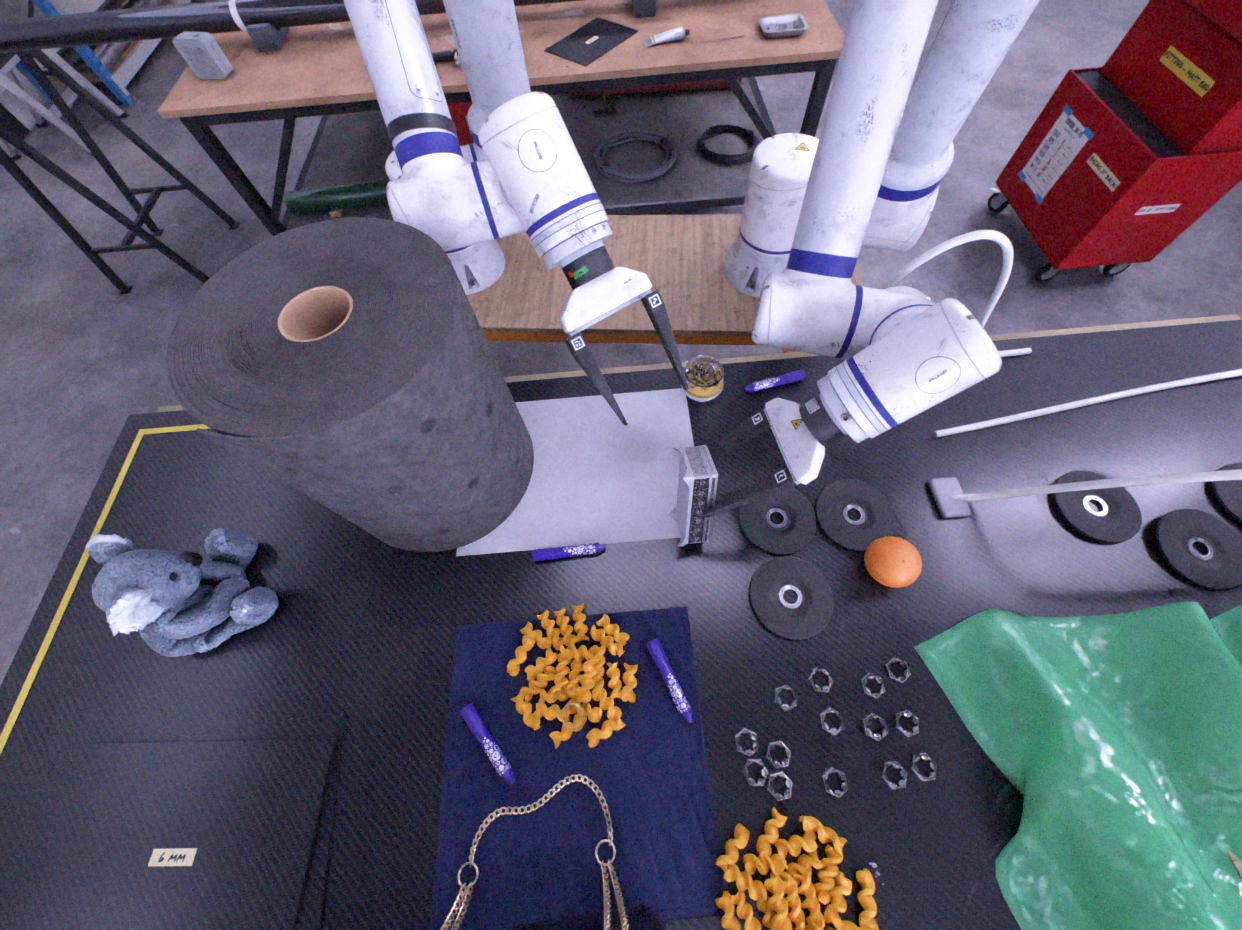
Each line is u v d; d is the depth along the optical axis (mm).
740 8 1874
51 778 687
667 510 835
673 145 2336
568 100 2617
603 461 884
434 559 814
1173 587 741
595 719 680
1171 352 938
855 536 789
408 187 642
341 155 2475
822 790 644
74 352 2444
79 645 775
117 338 2475
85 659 764
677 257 1248
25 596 1869
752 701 696
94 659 764
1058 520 797
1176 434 858
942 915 582
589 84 1764
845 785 640
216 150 1869
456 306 536
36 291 2665
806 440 630
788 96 3215
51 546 1961
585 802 649
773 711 689
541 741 684
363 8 600
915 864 605
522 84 926
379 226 602
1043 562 767
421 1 1815
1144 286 2331
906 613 741
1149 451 846
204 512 873
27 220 2963
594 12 1913
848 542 785
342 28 1946
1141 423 871
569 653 715
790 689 695
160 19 1810
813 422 616
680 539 811
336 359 509
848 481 834
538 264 1259
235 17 1817
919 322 545
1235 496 792
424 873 623
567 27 1866
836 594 759
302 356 513
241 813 653
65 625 790
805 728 678
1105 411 886
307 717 708
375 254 579
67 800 669
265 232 2810
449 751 683
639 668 722
